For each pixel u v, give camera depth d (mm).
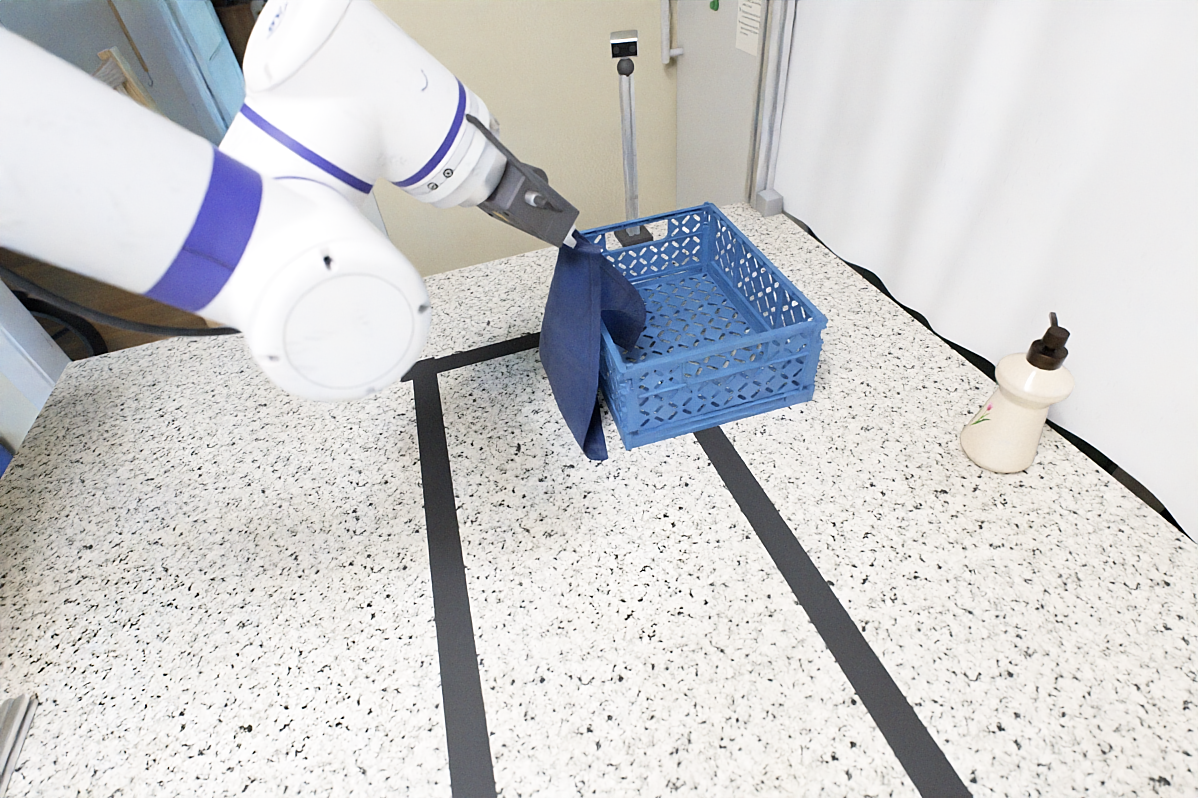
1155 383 582
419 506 697
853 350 825
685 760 479
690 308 921
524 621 580
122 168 255
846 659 524
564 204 540
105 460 806
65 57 2877
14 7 2713
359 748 509
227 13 3899
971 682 500
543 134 1679
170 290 293
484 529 664
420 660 561
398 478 732
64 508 748
